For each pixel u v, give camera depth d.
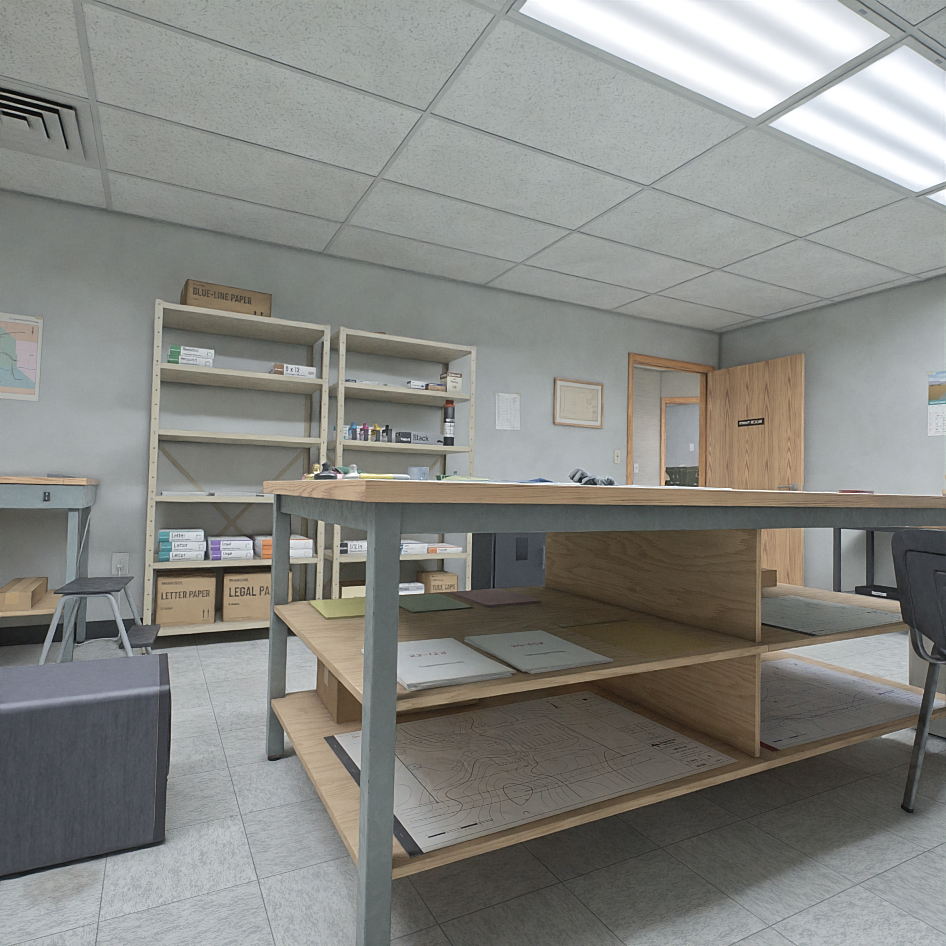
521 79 2.306
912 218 3.373
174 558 3.247
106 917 1.238
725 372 5.573
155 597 3.351
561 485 1.245
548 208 3.349
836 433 4.818
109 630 3.461
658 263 4.112
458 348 4.021
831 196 3.146
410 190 3.181
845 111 2.441
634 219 3.461
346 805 1.313
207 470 3.718
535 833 1.240
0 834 1.340
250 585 3.454
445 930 1.222
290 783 1.813
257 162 2.939
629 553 2.043
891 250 3.812
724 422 5.563
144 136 2.740
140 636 2.611
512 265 4.206
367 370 4.203
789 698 2.071
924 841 1.579
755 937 1.222
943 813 1.722
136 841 1.460
